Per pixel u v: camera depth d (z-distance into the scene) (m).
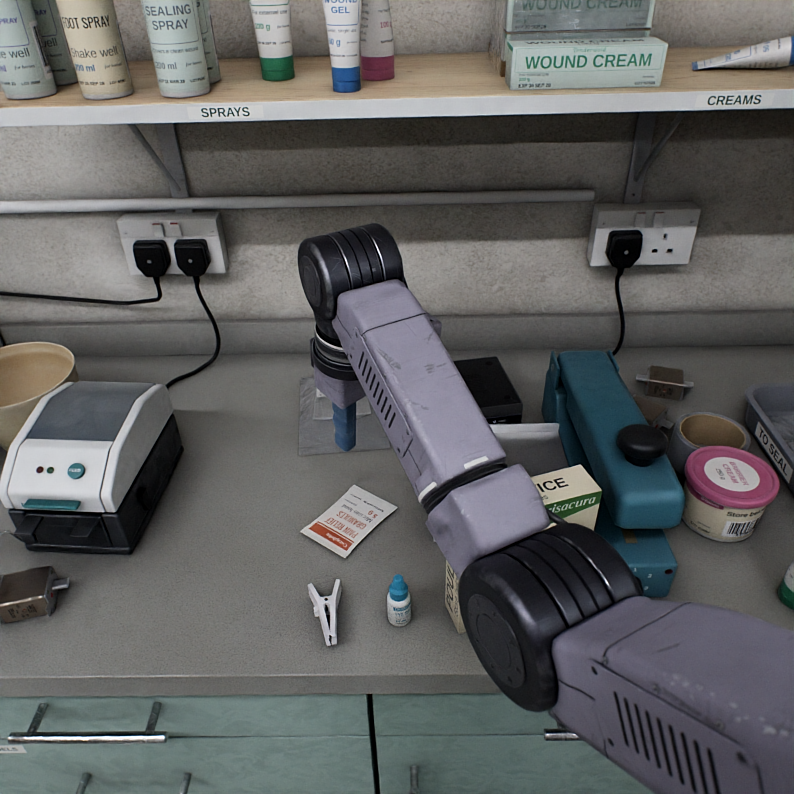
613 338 1.123
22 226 1.033
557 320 1.104
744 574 0.748
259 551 0.792
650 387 1.011
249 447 0.946
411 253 1.055
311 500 0.858
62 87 0.766
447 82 0.739
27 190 1.000
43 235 1.041
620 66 0.686
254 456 0.930
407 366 0.498
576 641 0.369
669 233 1.000
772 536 0.792
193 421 0.997
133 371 1.110
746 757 0.269
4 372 0.985
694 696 0.289
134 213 1.017
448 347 1.135
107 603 0.737
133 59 0.895
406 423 0.489
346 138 0.953
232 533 0.816
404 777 0.859
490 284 1.086
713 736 0.283
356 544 0.792
